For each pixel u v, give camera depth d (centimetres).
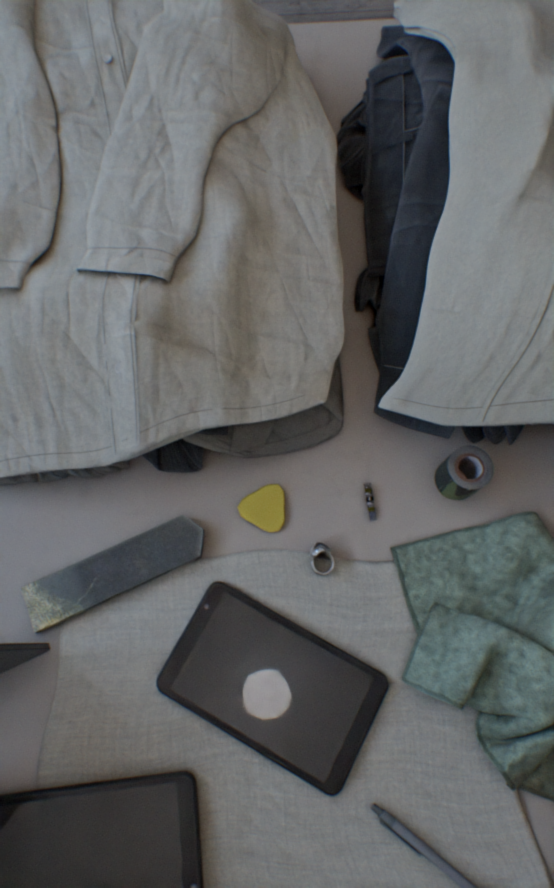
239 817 55.4
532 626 56.5
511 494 65.0
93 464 58.5
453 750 57.2
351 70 83.6
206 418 56.9
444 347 56.7
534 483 65.4
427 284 56.9
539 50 59.3
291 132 64.2
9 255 54.5
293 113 65.0
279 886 53.8
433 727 57.8
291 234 60.8
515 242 53.0
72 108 61.3
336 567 62.4
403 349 64.3
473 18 62.3
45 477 64.5
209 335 55.1
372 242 68.3
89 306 52.4
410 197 64.2
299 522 64.0
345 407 68.1
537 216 52.9
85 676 59.1
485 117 58.2
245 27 62.2
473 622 57.6
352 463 66.0
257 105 63.1
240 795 56.0
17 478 64.0
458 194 57.4
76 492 64.9
